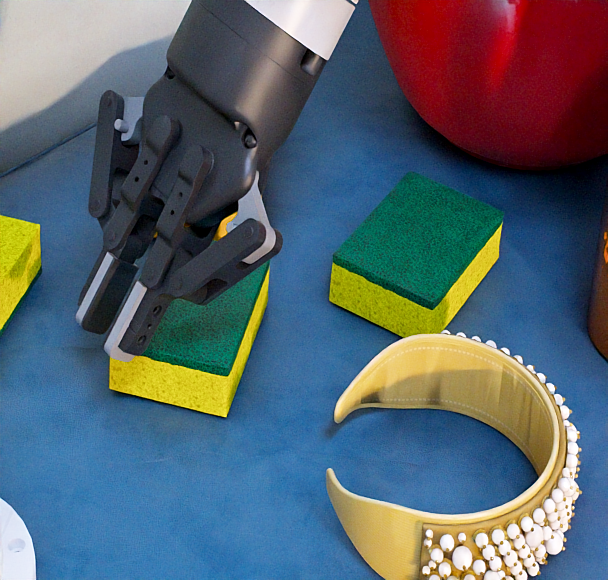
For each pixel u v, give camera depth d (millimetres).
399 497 852
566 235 1041
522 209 1061
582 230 1046
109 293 860
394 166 1092
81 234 1014
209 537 824
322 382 919
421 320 937
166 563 810
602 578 815
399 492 854
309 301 974
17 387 902
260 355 934
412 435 888
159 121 837
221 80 803
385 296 944
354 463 869
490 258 998
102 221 863
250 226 806
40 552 811
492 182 1084
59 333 939
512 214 1056
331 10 809
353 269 949
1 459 859
